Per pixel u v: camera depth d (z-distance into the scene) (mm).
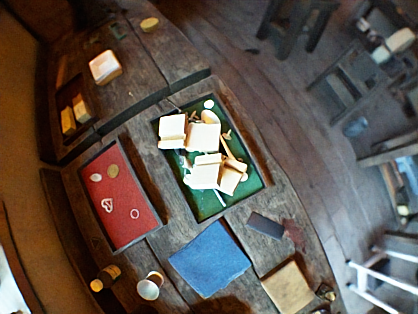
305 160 1297
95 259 384
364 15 1215
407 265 1160
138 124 426
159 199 405
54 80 455
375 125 1353
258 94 1361
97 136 456
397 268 1163
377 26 1202
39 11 290
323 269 383
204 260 383
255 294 378
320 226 1236
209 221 370
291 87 1377
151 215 390
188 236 395
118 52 461
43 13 313
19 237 210
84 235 392
